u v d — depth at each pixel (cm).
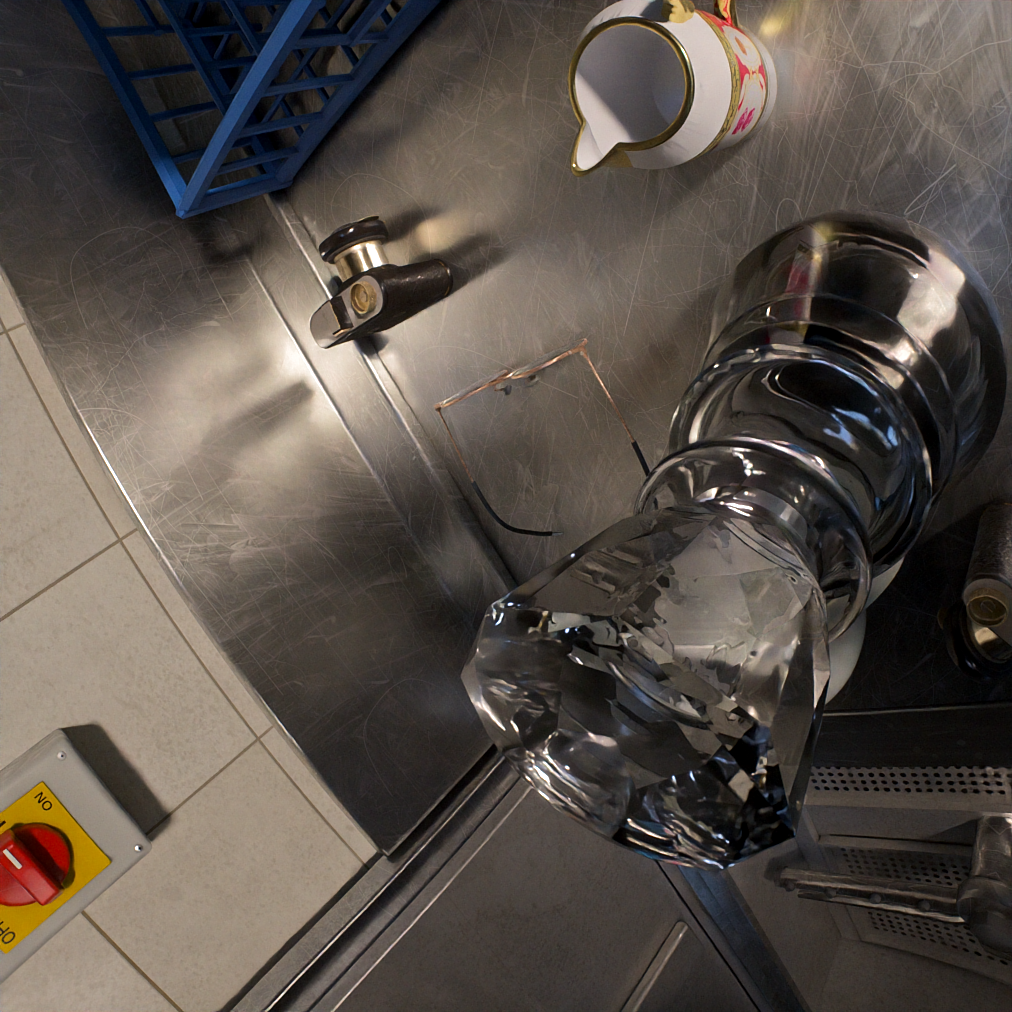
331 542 55.3
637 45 25.2
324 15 35.7
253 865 48.8
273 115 43.3
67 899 33.8
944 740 36.6
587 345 39.1
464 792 56.9
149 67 50.2
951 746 36.5
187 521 47.7
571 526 47.7
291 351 56.4
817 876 63.2
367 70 35.8
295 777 53.4
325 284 48.9
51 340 42.8
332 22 35.6
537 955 54.0
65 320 43.7
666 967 61.6
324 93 39.4
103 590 46.6
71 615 44.5
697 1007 65.9
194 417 49.6
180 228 51.2
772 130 26.4
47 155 44.1
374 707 54.5
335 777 50.7
